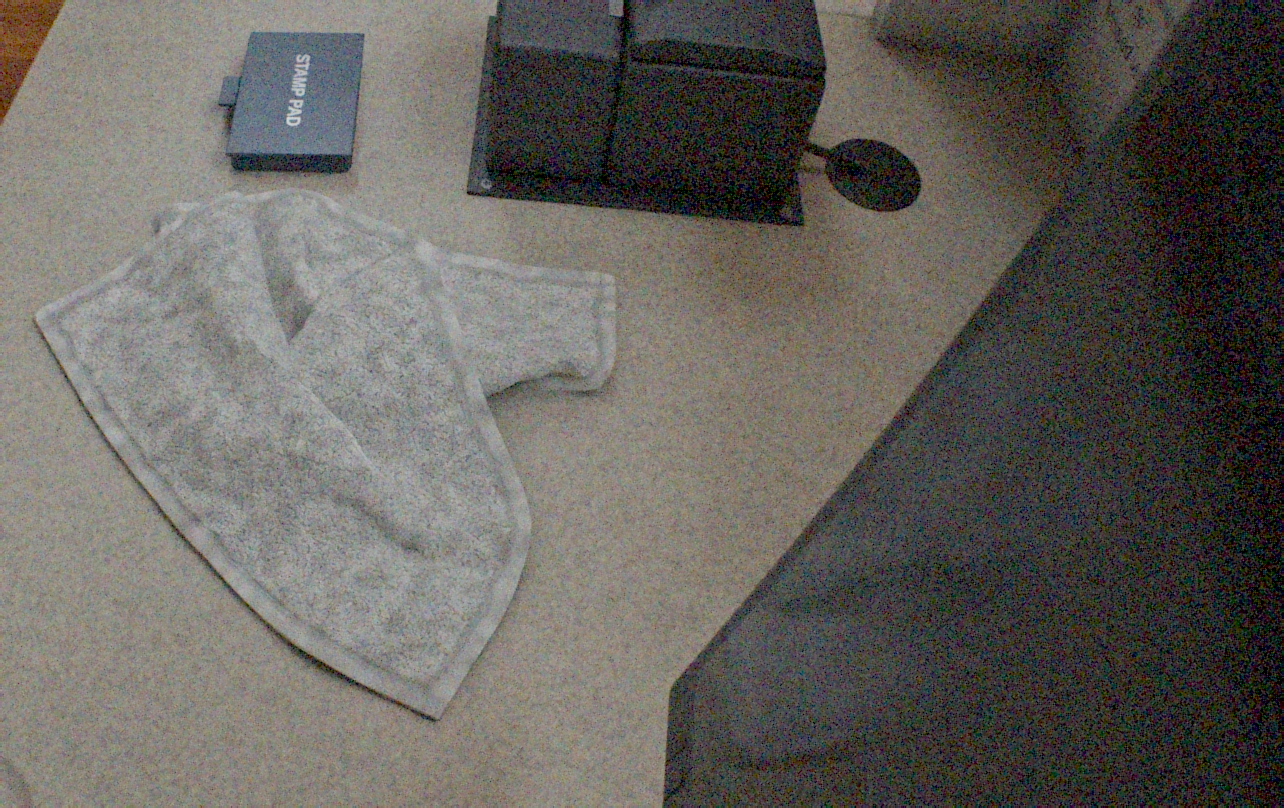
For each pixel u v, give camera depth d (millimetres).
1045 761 129
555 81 550
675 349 541
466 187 606
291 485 468
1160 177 129
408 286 516
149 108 645
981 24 664
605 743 425
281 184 607
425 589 454
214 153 622
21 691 434
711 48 525
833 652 210
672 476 499
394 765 420
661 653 448
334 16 696
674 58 532
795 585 239
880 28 680
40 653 445
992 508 159
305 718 431
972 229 590
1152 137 131
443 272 557
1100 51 609
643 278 568
